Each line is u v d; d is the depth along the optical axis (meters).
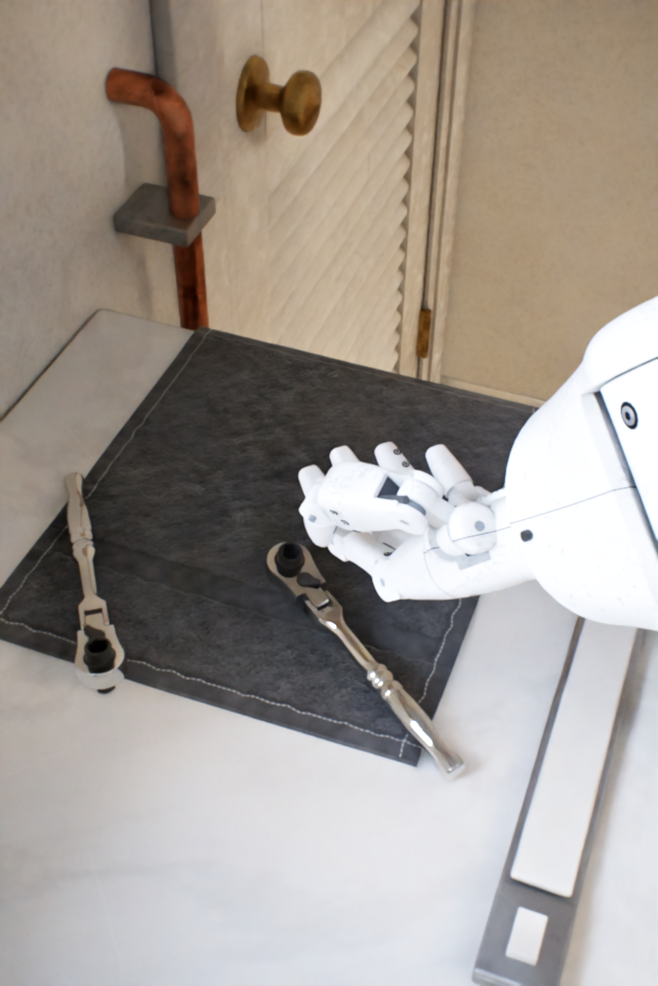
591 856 0.572
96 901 0.553
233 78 1.004
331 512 0.442
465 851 0.573
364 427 0.780
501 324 2.000
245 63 1.019
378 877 0.563
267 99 1.032
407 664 0.645
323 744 0.614
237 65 1.005
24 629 0.660
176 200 0.852
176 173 0.837
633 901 0.556
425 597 0.469
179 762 0.606
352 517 0.438
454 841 0.576
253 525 0.717
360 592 0.680
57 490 0.742
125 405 0.799
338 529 0.525
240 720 0.624
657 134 1.694
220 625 0.663
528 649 0.658
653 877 0.564
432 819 0.584
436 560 0.445
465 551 0.418
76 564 0.693
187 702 0.631
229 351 0.832
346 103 1.338
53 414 0.792
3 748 0.611
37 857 0.569
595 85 1.679
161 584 0.683
